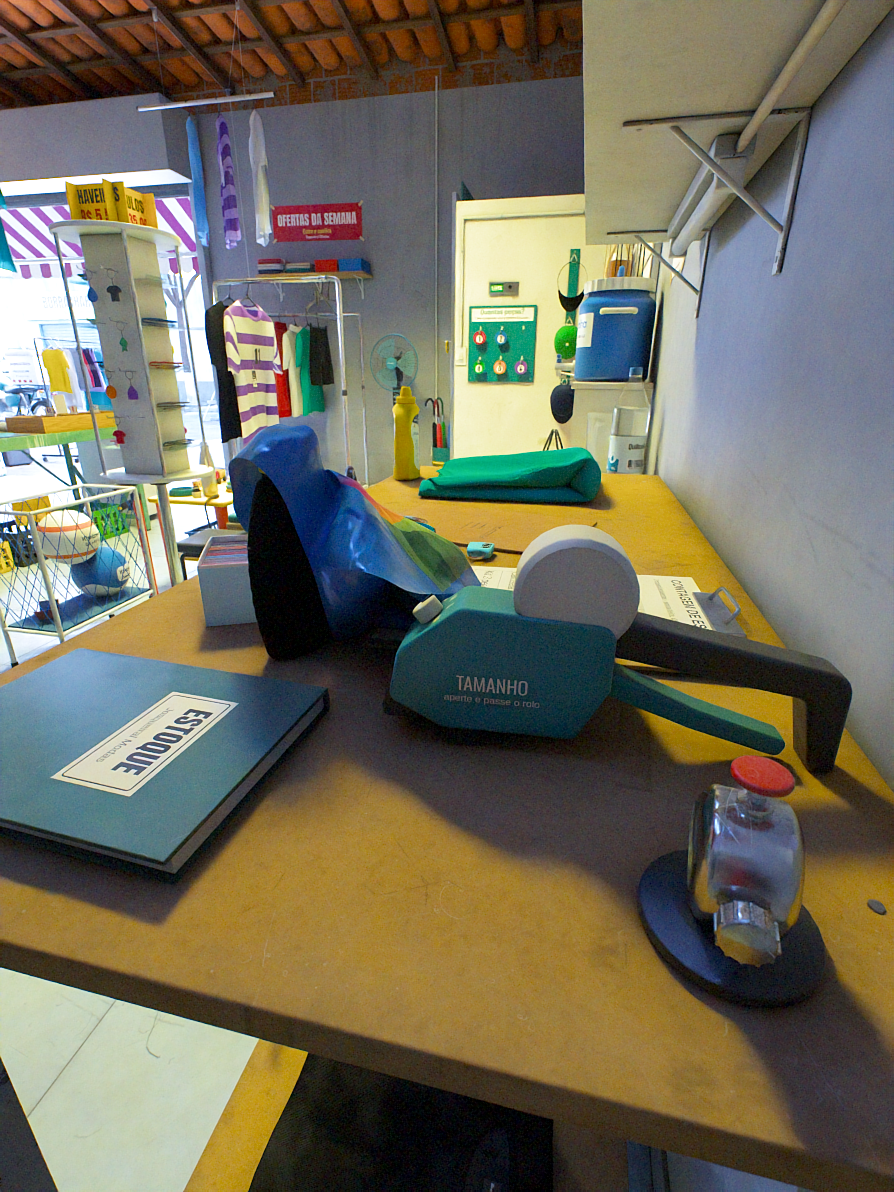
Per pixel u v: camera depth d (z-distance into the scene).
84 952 0.224
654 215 0.940
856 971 0.219
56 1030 0.960
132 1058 0.922
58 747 0.319
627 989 0.212
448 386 4.971
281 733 0.333
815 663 0.314
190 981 0.214
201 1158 0.649
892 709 0.337
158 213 5.960
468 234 3.568
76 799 0.280
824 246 0.501
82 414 3.673
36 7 3.869
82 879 0.256
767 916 0.190
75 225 1.595
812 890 0.253
